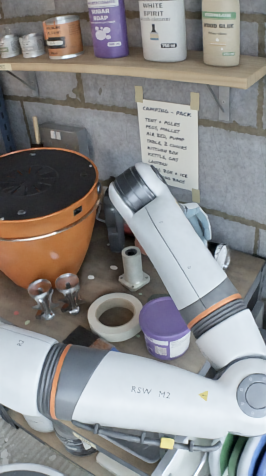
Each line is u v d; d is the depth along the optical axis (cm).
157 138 92.5
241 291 86.2
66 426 109.1
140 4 64.0
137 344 77.7
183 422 41.6
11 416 151.4
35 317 85.6
